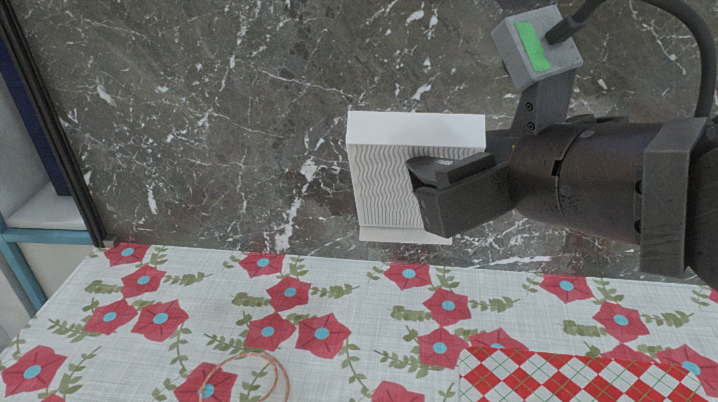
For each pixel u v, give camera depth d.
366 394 0.639
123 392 0.651
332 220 0.808
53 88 0.736
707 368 0.659
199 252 0.878
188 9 0.639
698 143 0.200
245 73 0.680
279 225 0.830
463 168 0.276
